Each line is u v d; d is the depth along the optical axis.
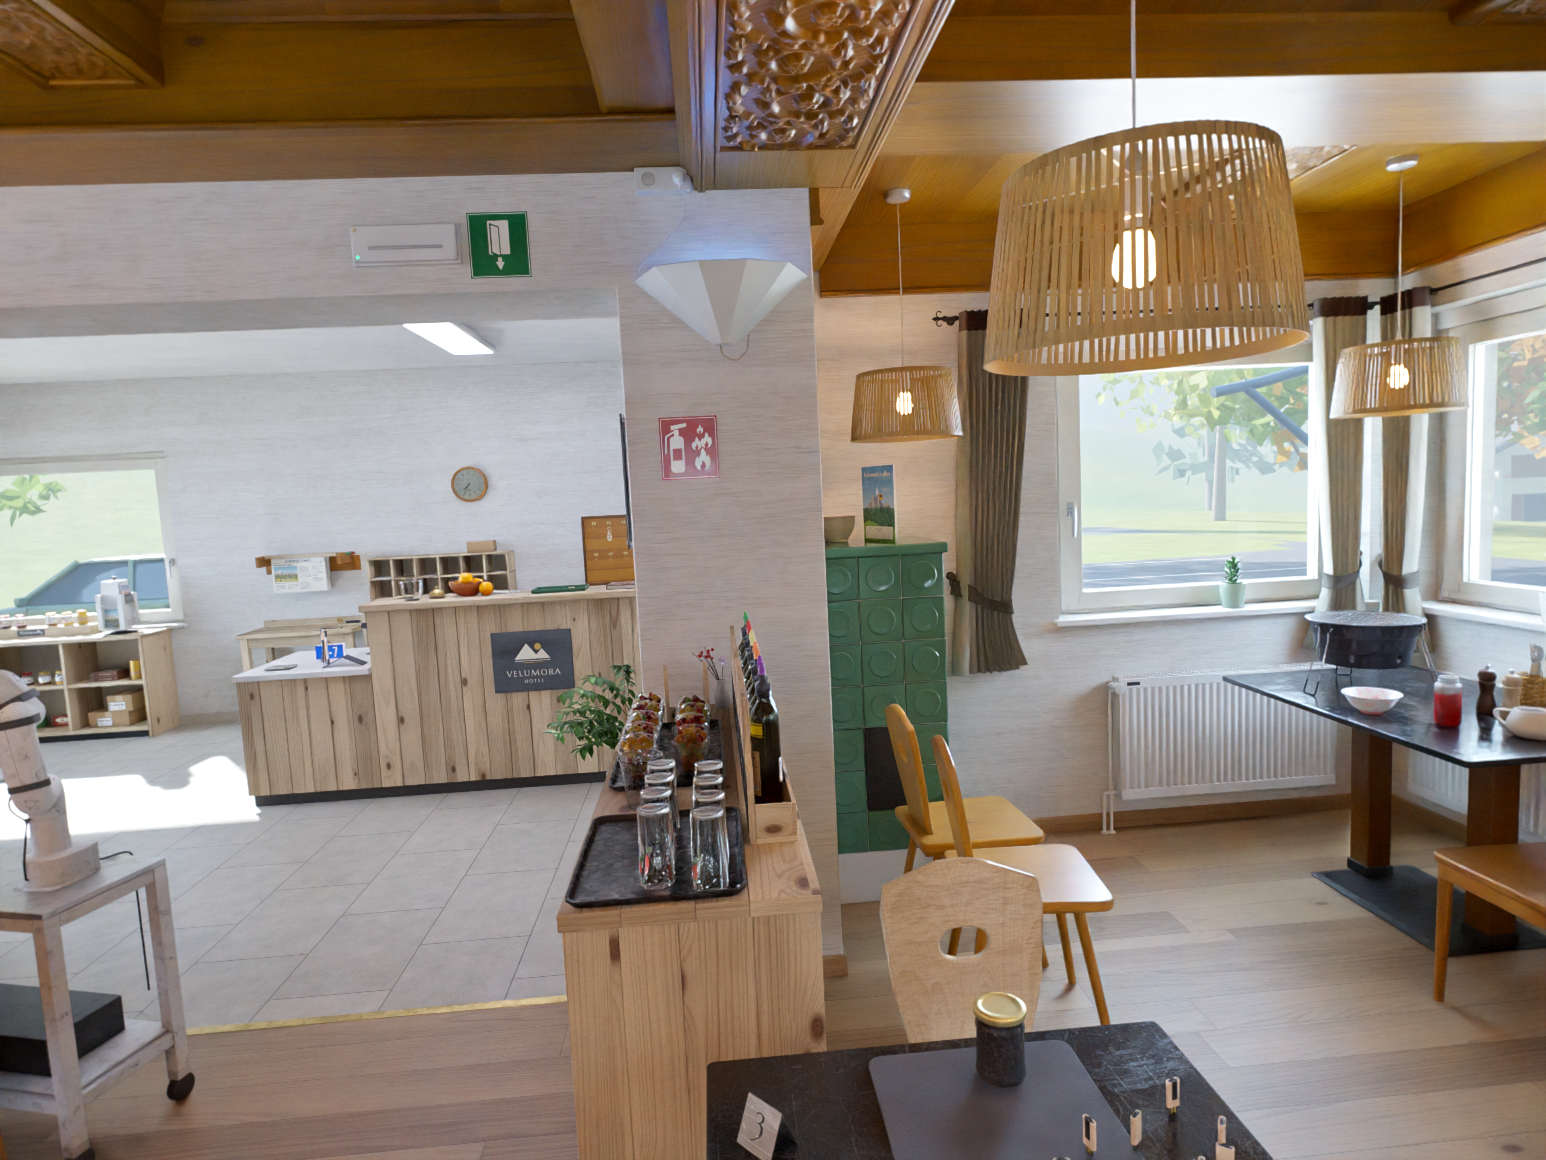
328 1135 2.293
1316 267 3.855
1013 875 1.727
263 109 2.290
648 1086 1.461
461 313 2.928
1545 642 3.304
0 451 6.741
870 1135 1.165
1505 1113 2.166
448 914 3.508
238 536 6.929
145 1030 2.423
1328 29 2.149
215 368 6.486
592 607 4.942
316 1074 2.545
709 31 1.755
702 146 2.317
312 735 4.889
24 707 2.172
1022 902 1.723
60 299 2.564
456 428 6.977
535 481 7.061
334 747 4.906
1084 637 3.962
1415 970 2.792
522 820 4.512
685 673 2.802
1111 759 3.949
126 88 2.256
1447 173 3.400
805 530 2.788
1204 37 2.128
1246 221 1.062
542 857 4.027
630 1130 1.466
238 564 6.948
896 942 1.709
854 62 1.923
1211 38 2.129
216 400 6.824
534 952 3.177
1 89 2.240
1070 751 4.007
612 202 2.654
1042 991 2.778
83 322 2.787
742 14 1.688
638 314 2.689
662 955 1.443
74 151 2.310
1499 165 3.337
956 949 2.785
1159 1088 1.227
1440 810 3.833
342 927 3.442
